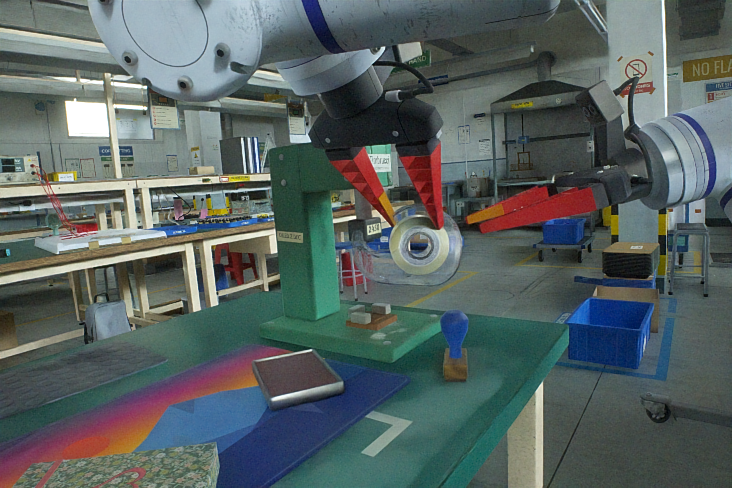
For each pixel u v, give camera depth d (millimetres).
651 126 492
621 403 1865
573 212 443
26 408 467
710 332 2529
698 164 459
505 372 489
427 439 374
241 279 4799
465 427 388
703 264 3508
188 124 6834
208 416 434
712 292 3285
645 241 3386
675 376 2050
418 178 476
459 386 465
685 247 4016
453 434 378
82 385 521
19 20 3534
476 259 5319
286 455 362
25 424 436
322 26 242
